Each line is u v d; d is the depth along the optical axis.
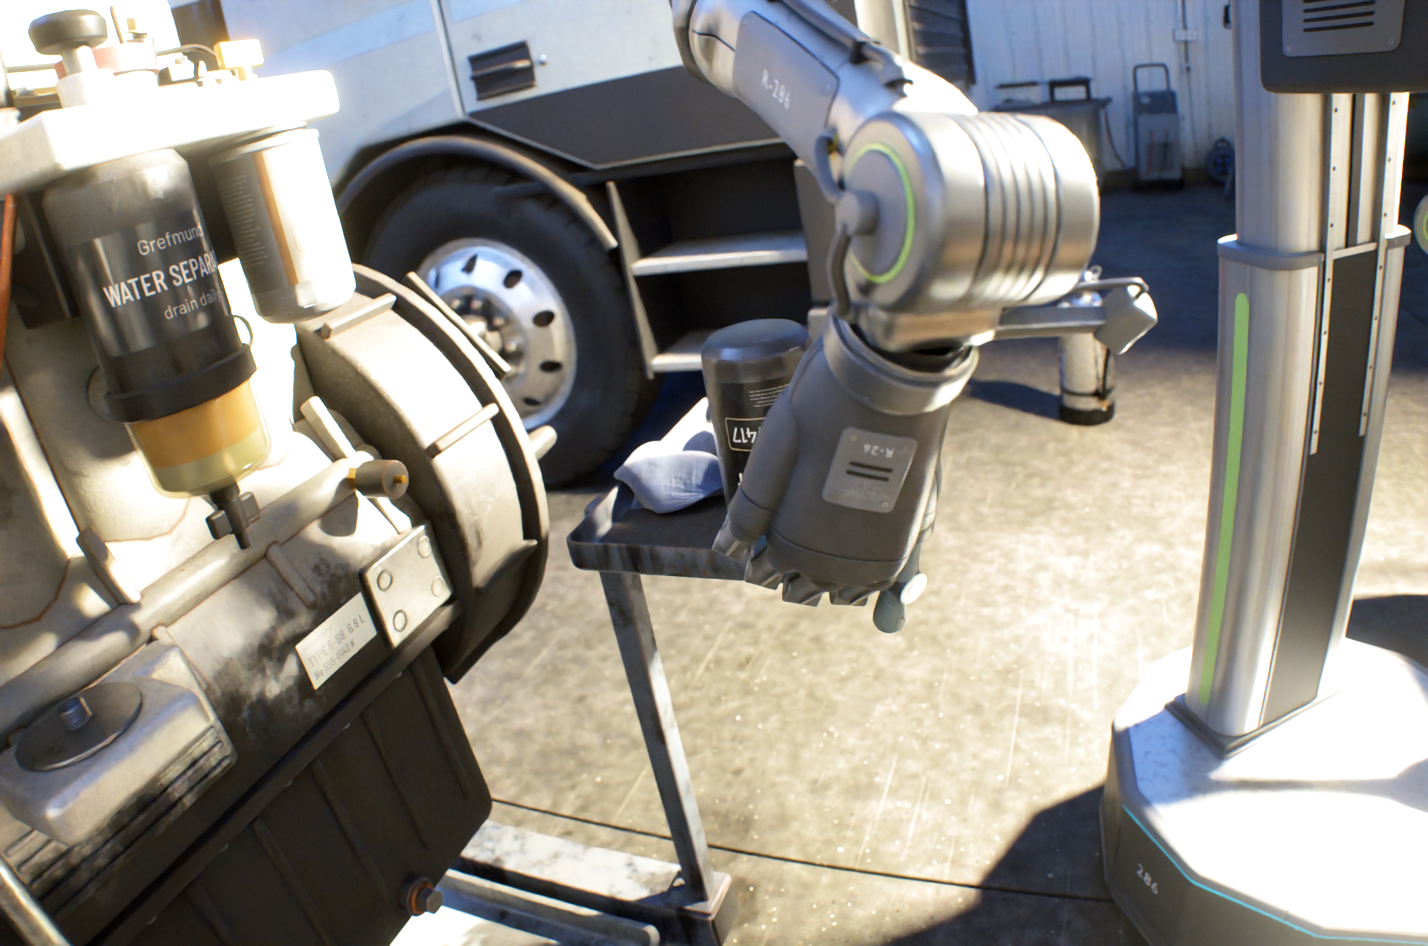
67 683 0.510
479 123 2.309
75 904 0.461
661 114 2.105
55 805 0.404
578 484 2.951
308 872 0.691
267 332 0.754
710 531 0.766
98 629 0.543
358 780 0.754
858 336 0.344
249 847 0.636
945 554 2.144
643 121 2.130
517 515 0.903
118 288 0.448
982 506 2.327
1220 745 1.058
